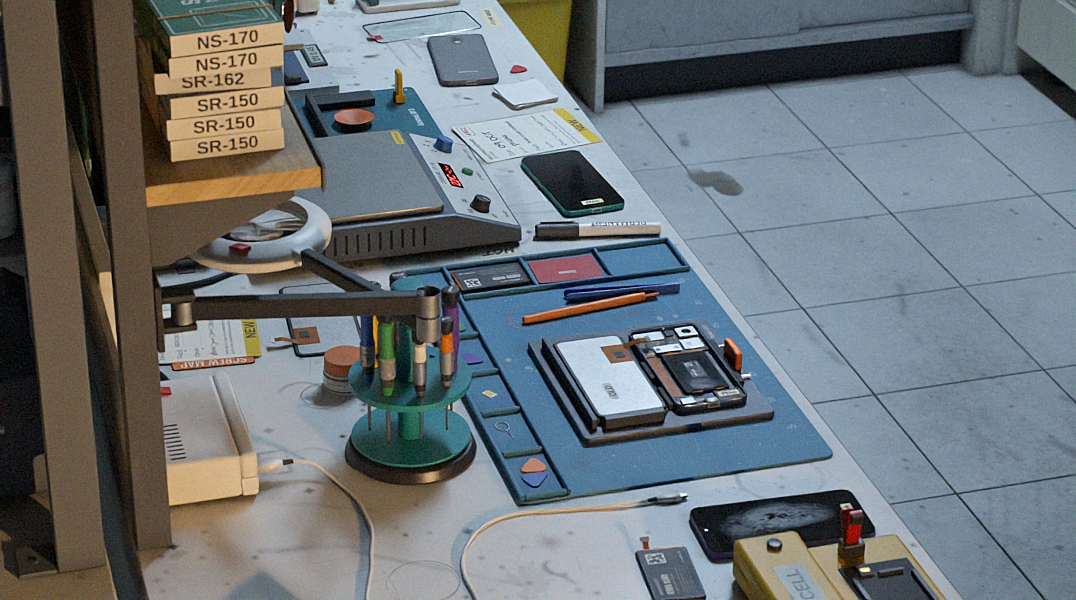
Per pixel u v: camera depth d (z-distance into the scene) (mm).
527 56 2955
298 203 2102
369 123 2739
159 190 1832
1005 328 3936
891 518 2027
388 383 2044
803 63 4863
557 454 2111
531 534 2003
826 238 4231
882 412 3690
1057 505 3456
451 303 2053
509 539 1996
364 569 1955
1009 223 4289
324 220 2080
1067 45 4650
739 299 4022
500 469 2089
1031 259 4161
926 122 4692
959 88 4848
